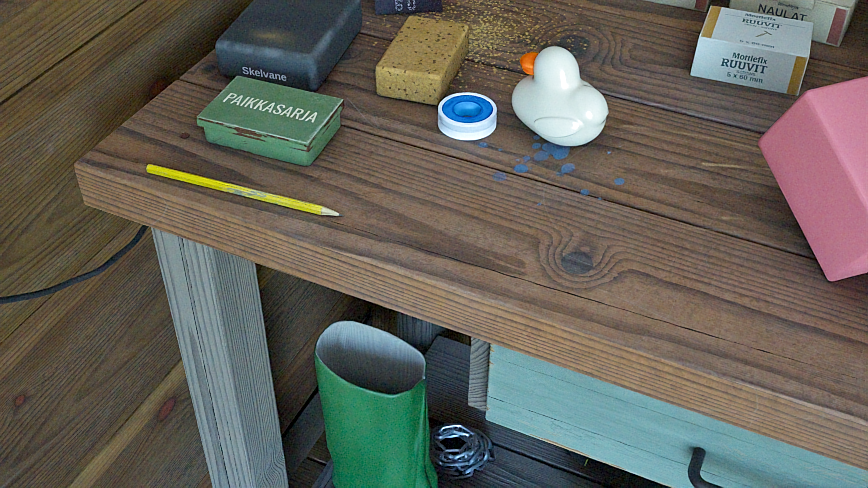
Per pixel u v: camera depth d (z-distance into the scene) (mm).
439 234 783
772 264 762
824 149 714
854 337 705
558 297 732
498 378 807
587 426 796
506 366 793
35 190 906
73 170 947
